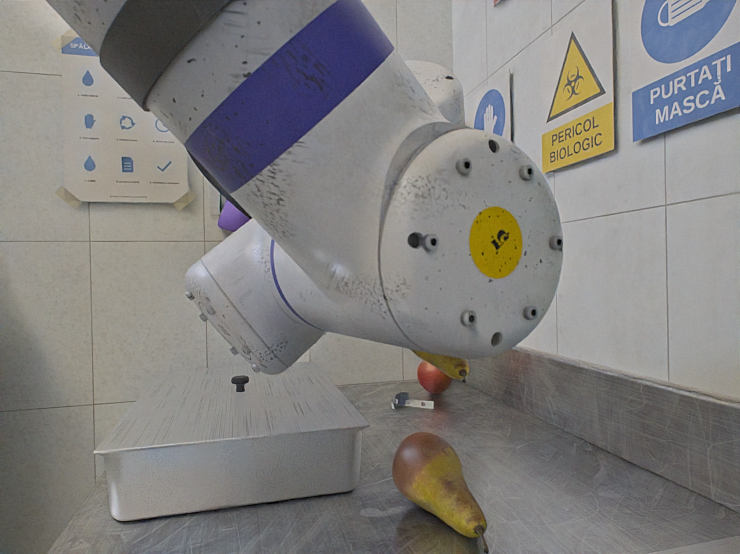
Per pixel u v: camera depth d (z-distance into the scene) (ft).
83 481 2.942
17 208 2.855
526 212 0.693
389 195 0.615
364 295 0.681
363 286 0.672
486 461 1.945
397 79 0.635
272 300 1.012
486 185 0.656
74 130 2.904
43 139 2.889
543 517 1.493
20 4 2.861
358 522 1.484
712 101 1.597
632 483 1.719
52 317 2.900
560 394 2.310
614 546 1.328
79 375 2.937
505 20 2.859
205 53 0.548
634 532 1.397
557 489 1.683
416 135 0.629
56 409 2.906
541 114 2.491
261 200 0.655
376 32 0.635
